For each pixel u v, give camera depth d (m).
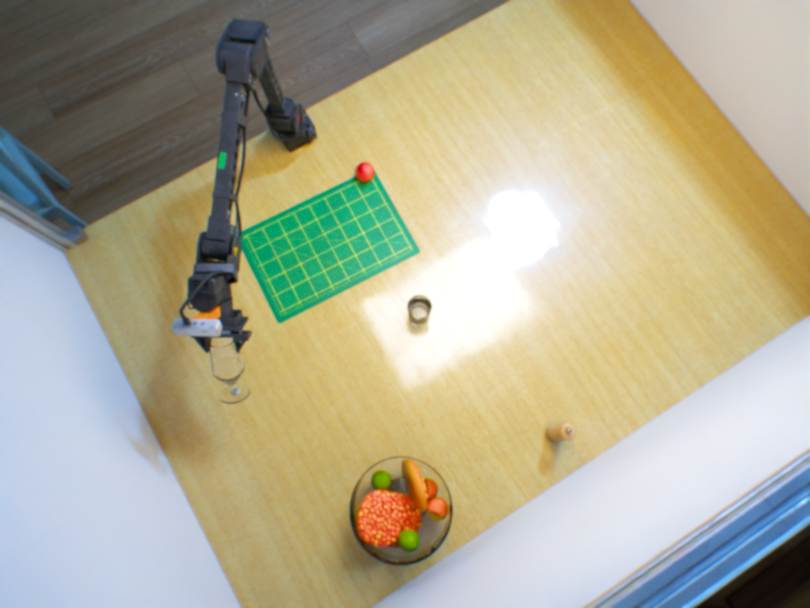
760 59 1.608
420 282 1.690
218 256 1.226
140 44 2.888
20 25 2.913
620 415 1.601
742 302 1.677
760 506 0.619
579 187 1.761
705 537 0.613
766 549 0.609
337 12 2.934
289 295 1.678
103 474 1.214
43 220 1.581
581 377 1.625
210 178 1.766
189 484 1.557
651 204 1.748
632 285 1.688
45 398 1.167
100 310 1.669
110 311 1.668
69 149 2.753
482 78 1.849
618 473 1.270
